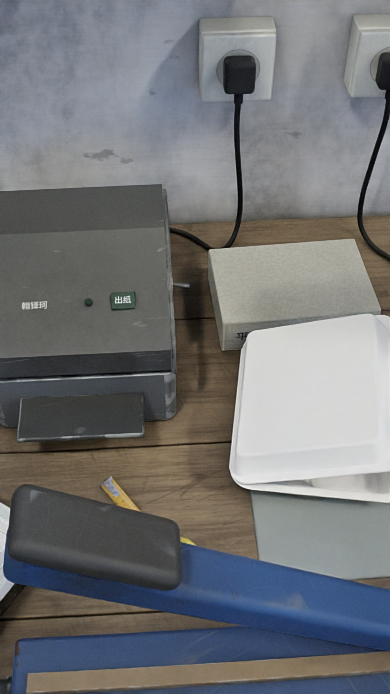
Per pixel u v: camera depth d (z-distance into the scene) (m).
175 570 0.435
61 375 0.797
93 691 0.611
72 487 0.808
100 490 0.805
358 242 1.060
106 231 0.815
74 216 0.841
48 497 0.419
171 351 0.769
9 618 0.717
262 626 0.495
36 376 0.814
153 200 0.869
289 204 1.091
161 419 0.858
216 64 0.875
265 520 0.781
